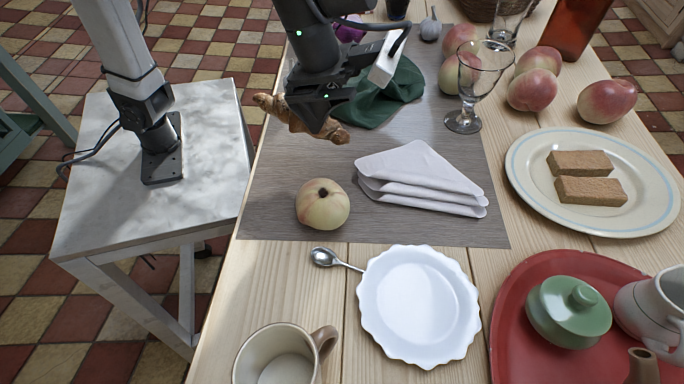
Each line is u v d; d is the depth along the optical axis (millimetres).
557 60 733
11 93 2001
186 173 714
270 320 476
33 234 1482
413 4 1025
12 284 1359
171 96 673
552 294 432
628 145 649
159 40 2363
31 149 1758
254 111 1964
